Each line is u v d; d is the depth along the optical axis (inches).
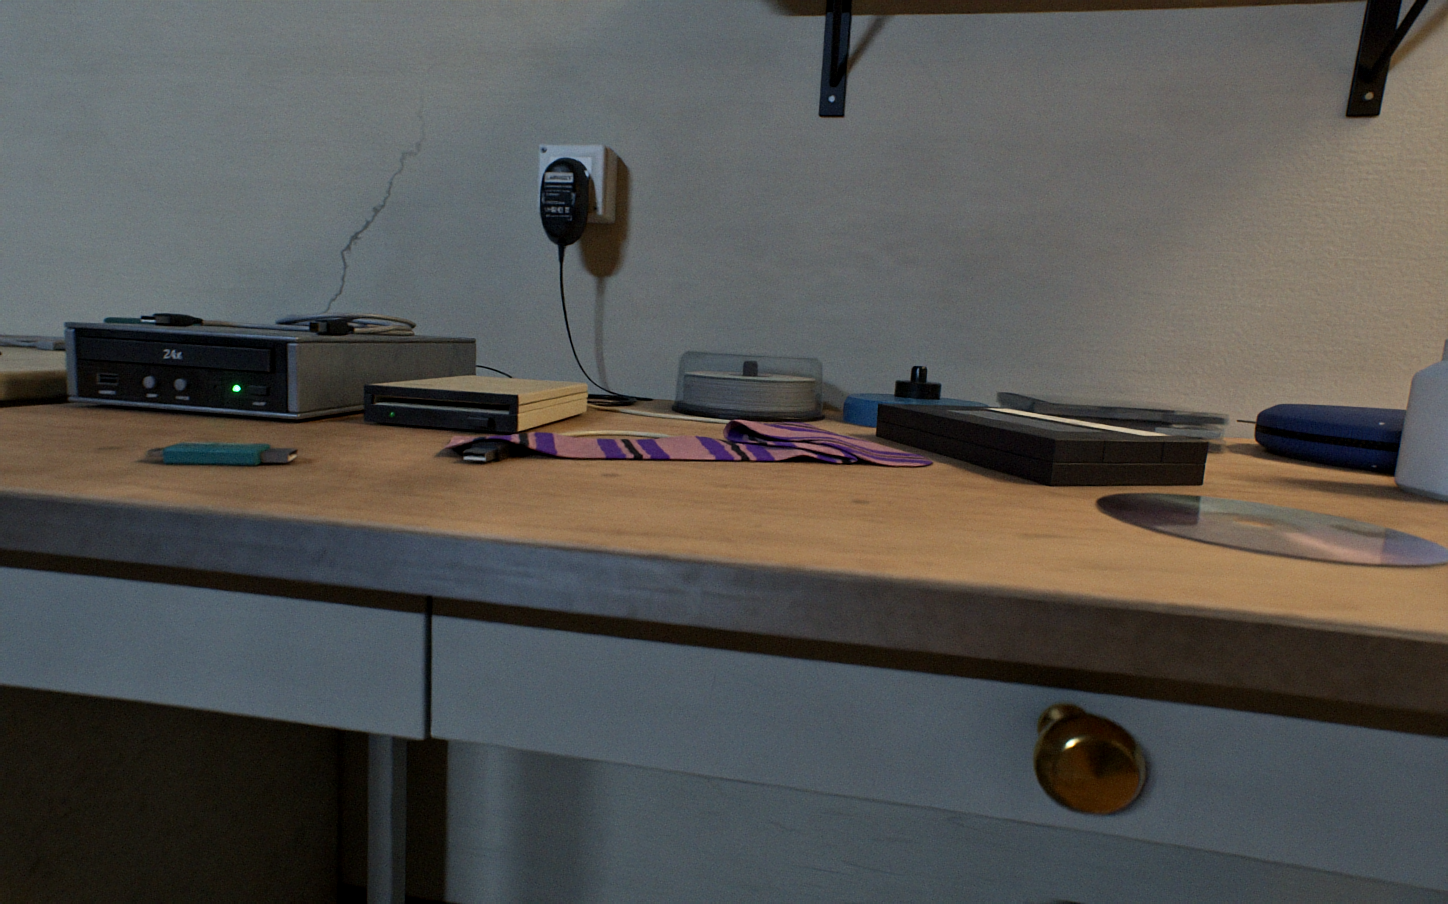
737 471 15.50
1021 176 28.73
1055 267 28.90
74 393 19.57
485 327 32.83
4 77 35.15
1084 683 10.84
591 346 32.17
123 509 10.70
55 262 35.86
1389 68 26.54
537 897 35.59
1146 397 28.90
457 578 9.99
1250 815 10.69
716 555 9.52
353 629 12.65
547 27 30.96
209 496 11.04
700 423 23.58
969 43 28.50
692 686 11.80
